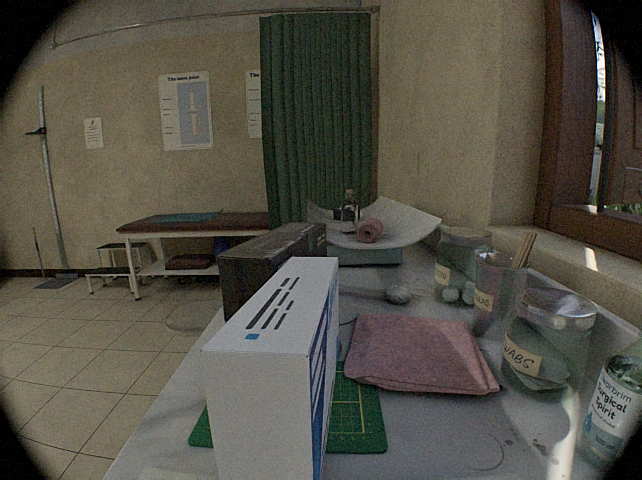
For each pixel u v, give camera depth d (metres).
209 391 0.167
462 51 0.727
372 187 2.275
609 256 0.422
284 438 0.168
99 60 2.654
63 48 2.600
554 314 0.280
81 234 3.109
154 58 2.667
